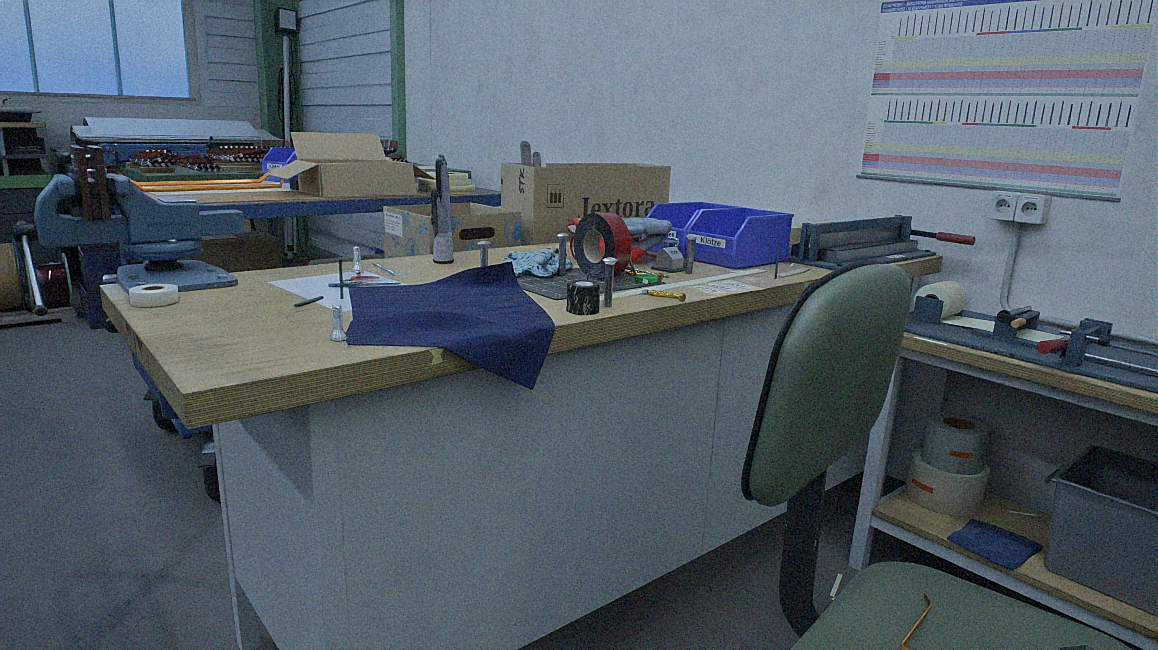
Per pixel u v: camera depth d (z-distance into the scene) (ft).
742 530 5.913
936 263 6.793
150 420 9.208
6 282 12.652
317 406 3.271
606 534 4.809
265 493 4.094
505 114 12.251
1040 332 5.850
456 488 3.909
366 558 3.641
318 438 3.310
